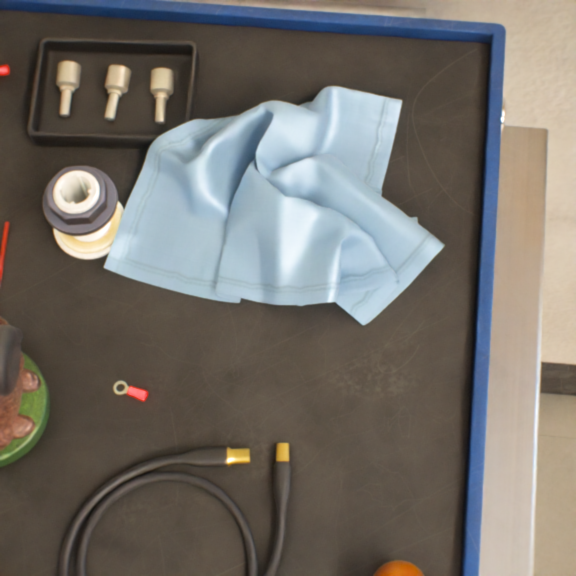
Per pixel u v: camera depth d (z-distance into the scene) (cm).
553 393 171.4
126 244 78.3
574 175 117.1
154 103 82.2
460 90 82.0
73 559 71.6
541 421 170.2
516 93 105.4
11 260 78.7
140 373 75.6
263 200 76.1
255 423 74.2
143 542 71.8
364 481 72.7
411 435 73.6
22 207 80.1
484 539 74.3
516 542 74.2
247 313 76.8
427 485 72.4
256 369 75.4
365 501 72.2
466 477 72.8
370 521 71.8
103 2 84.4
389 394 74.5
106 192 75.6
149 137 79.8
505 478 75.6
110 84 81.2
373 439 73.6
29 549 71.9
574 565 162.9
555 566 163.0
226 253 77.8
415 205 79.1
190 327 76.6
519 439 76.5
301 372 75.3
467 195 79.2
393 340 75.8
